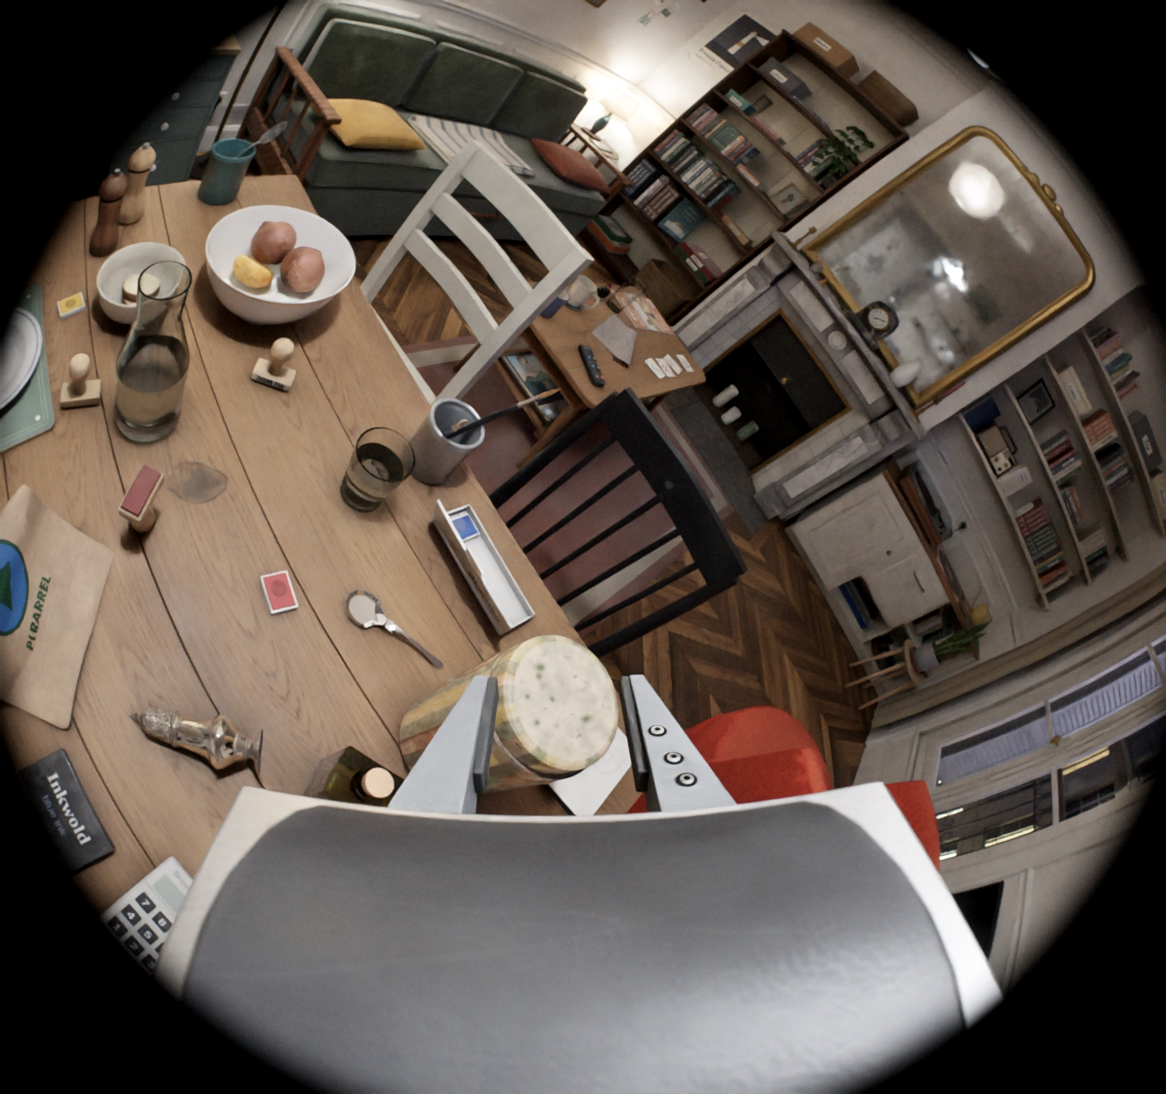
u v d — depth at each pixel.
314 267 0.667
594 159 3.317
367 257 1.974
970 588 2.918
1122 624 1.715
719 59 2.521
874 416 2.565
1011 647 2.473
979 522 2.764
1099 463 2.024
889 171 2.091
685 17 2.288
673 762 0.093
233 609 0.503
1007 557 2.715
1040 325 1.915
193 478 0.523
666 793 0.085
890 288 2.359
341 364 0.736
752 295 2.690
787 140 2.557
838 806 0.052
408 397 0.794
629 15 2.142
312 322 0.731
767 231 2.891
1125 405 1.928
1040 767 1.592
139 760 0.363
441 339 2.038
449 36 1.652
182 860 0.344
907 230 2.173
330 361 0.725
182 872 0.326
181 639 0.448
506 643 0.717
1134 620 1.648
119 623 0.404
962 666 2.728
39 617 0.327
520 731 0.406
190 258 0.612
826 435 2.824
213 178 0.625
